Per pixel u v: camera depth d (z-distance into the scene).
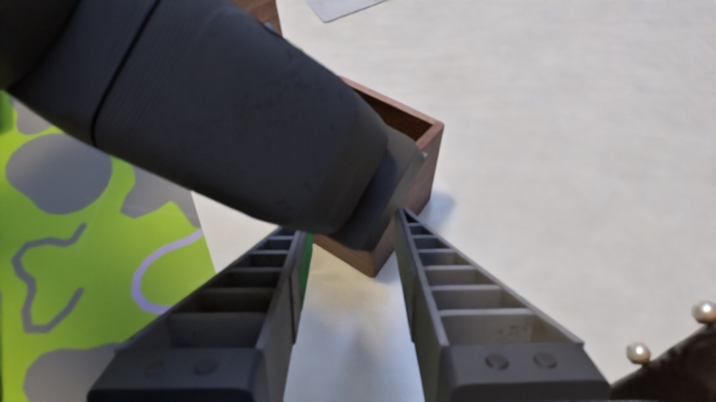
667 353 0.144
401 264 0.171
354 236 0.110
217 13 0.074
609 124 0.374
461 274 0.138
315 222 0.092
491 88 0.397
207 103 0.076
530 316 0.113
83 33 0.073
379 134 0.096
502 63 0.414
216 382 0.088
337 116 0.083
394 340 0.279
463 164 0.352
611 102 0.387
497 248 0.313
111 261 0.310
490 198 0.335
